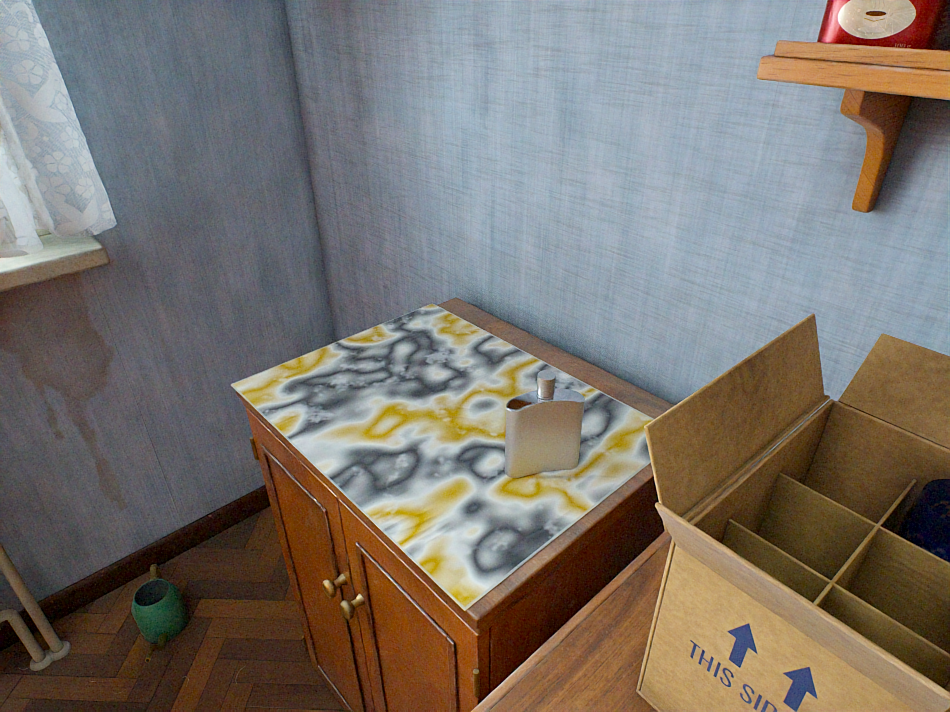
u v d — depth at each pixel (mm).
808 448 608
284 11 1305
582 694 566
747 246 749
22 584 1288
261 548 1663
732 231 756
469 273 1173
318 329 1685
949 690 387
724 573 411
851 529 536
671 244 825
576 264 964
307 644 1276
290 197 1479
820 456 629
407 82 1102
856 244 659
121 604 1518
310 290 1619
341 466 782
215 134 1307
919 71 437
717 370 845
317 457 796
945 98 432
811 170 665
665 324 881
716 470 496
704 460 485
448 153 1090
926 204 600
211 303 1448
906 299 643
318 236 1572
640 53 759
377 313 1499
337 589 936
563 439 745
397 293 1395
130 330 1346
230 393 1576
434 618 695
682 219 800
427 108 1088
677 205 798
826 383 739
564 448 753
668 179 794
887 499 592
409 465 782
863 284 668
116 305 1306
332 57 1244
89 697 1324
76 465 1381
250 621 1476
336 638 1071
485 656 658
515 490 743
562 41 834
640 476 764
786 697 426
